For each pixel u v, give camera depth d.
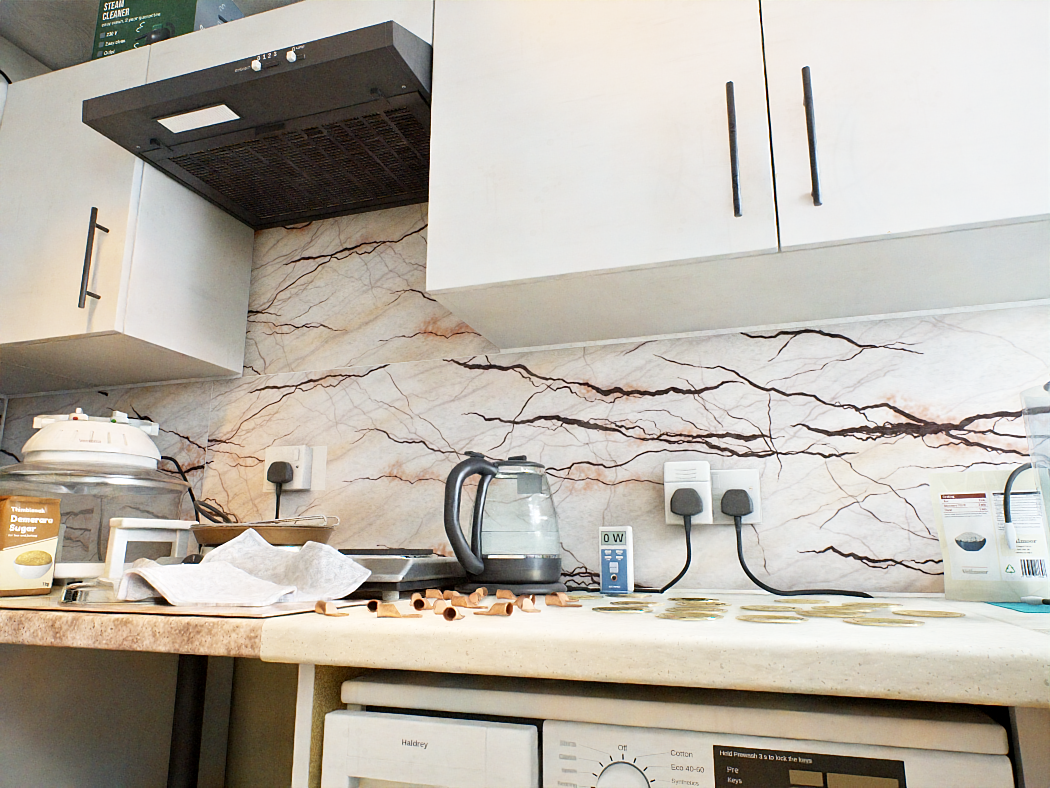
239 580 0.927
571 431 1.290
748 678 0.557
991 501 0.981
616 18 1.051
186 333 1.411
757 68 0.964
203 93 1.136
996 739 0.553
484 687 0.706
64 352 1.393
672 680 0.575
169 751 1.241
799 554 1.129
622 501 1.235
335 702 0.749
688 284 1.032
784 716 0.604
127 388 1.655
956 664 0.515
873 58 0.916
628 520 1.226
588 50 1.055
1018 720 0.557
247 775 1.362
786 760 0.593
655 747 0.629
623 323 1.210
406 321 1.448
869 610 0.803
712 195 0.949
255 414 1.523
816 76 0.936
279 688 1.377
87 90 1.405
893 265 0.963
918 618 0.731
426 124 1.217
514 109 1.076
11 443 1.741
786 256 0.934
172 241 1.392
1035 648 0.508
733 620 0.707
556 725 0.661
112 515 1.594
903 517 1.093
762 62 0.964
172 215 1.396
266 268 1.593
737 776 0.603
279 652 0.694
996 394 1.085
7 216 1.407
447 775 0.653
